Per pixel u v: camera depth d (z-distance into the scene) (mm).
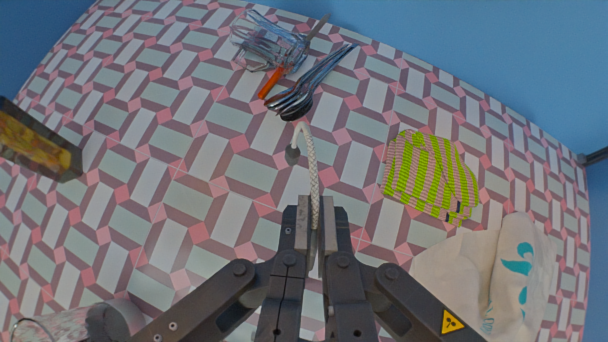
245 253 276
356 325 65
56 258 236
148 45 360
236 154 313
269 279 89
